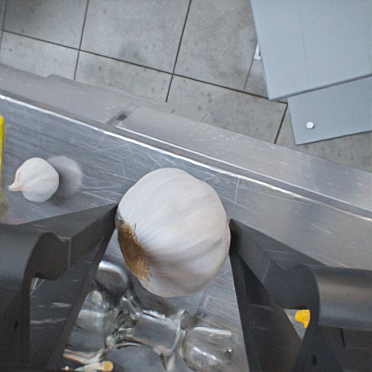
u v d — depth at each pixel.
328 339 0.073
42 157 0.432
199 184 0.130
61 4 1.329
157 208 0.124
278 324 0.116
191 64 1.171
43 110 0.422
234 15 1.097
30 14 1.389
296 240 0.330
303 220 0.325
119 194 0.397
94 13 1.281
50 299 0.111
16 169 0.450
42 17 1.370
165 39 1.193
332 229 0.317
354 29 0.276
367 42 0.274
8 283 0.073
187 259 0.122
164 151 0.369
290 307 0.090
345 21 0.278
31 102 0.442
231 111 1.142
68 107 0.472
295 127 1.063
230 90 1.134
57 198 0.431
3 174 0.460
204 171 0.355
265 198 0.335
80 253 0.108
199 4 1.134
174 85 1.203
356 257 0.312
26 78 0.531
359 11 0.274
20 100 0.436
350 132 1.008
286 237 0.333
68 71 1.358
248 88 1.112
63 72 1.367
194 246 0.120
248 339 0.115
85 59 1.322
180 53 1.180
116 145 0.390
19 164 0.447
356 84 0.986
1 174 0.461
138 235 0.125
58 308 0.109
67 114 0.424
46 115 0.421
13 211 0.462
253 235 0.128
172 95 1.211
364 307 0.078
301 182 0.371
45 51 1.386
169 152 0.367
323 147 1.052
